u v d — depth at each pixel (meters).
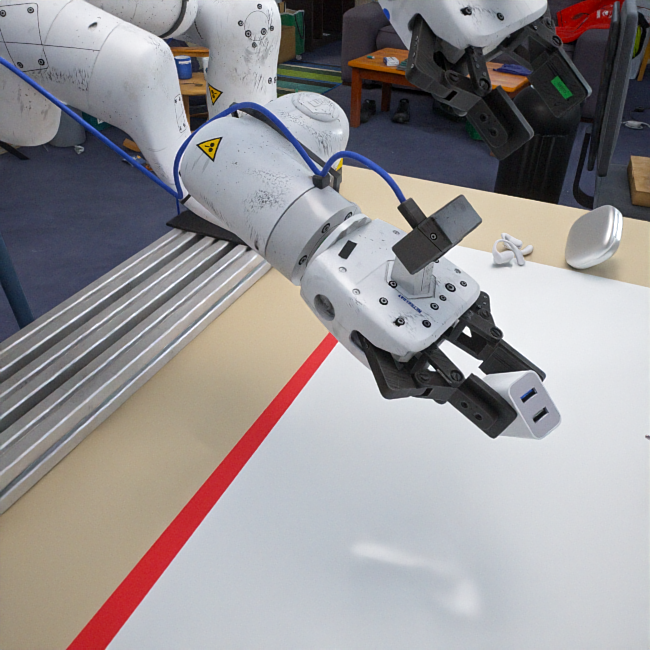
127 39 0.489
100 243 2.526
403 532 0.517
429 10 0.386
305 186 0.439
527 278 0.865
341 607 0.462
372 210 1.046
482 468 0.576
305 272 0.432
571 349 0.731
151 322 0.695
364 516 0.530
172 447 0.594
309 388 0.666
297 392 0.662
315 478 0.563
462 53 0.409
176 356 0.710
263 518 0.527
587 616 0.459
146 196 2.921
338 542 0.508
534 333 0.756
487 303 0.464
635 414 0.640
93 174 3.135
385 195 1.099
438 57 0.429
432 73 0.383
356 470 0.572
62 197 2.896
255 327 0.759
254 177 0.441
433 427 0.620
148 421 0.622
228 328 0.757
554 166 2.278
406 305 0.405
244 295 0.819
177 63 2.932
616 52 1.633
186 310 0.716
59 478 0.560
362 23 4.340
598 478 0.569
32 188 2.977
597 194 1.901
